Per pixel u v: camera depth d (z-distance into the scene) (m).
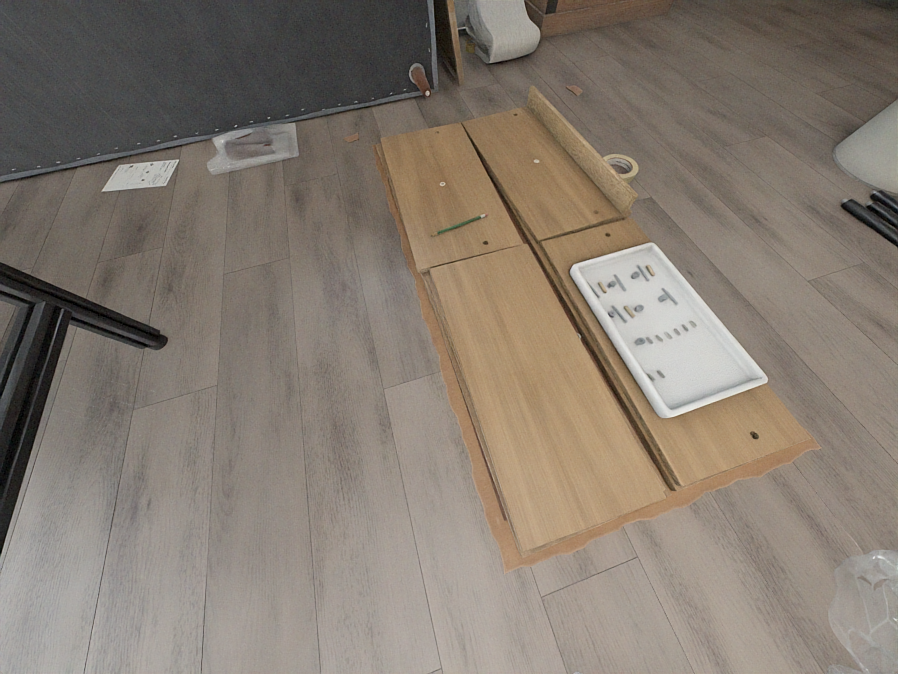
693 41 1.255
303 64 0.935
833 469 0.519
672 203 0.826
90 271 0.785
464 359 0.578
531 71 1.186
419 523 0.503
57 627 0.458
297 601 0.462
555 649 0.428
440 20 1.115
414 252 0.727
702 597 0.448
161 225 0.856
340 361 0.643
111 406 0.615
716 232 0.773
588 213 0.767
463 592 0.460
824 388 0.582
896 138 0.762
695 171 0.883
